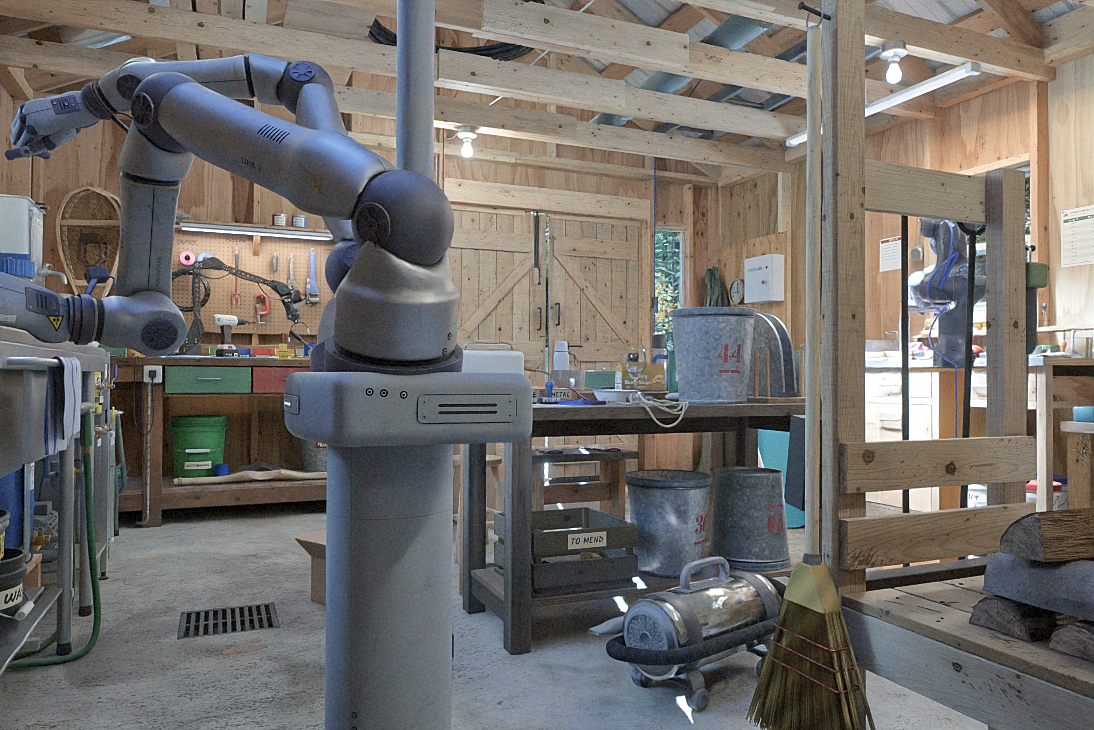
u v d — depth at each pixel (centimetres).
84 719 179.3
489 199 546.4
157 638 234.6
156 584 295.0
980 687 106.3
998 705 103.9
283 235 475.5
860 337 133.0
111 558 336.4
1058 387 325.3
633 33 353.8
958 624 115.0
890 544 132.5
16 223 298.2
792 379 275.8
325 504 479.6
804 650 129.5
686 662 178.7
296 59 359.8
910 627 117.5
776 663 136.8
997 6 369.9
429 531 99.0
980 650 106.7
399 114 104.8
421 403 82.0
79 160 455.3
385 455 96.6
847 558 128.8
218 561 331.8
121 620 251.6
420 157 104.2
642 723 178.6
